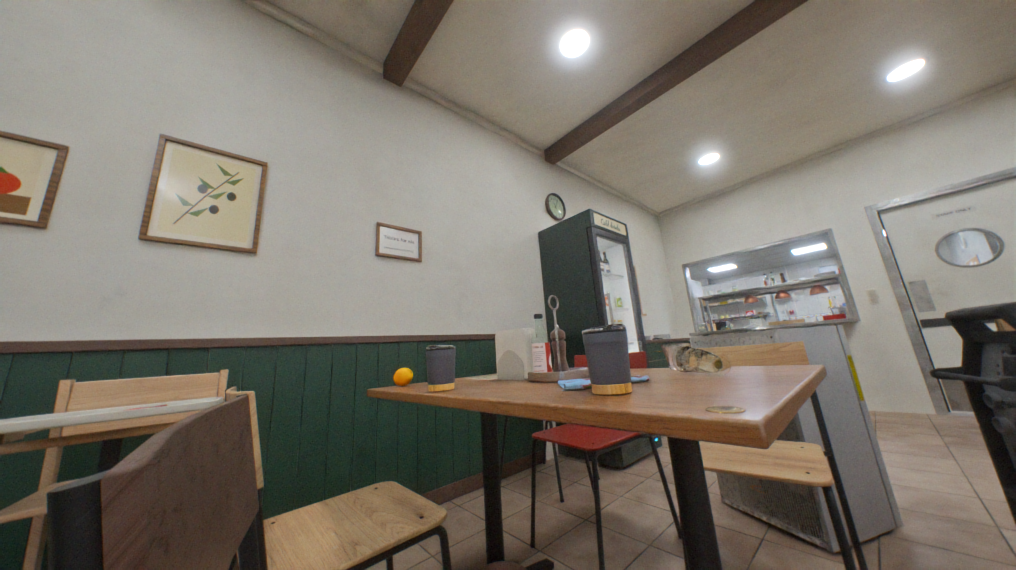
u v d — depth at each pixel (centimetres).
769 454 103.5
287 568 62.5
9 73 118.5
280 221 166.0
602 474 214.9
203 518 26.7
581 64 235.9
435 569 130.0
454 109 262.9
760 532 138.3
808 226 378.4
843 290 371.9
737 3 201.2
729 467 95.4
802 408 132.0
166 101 146.3
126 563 11.0
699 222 469.7
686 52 229.3
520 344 107.5
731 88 269.2
